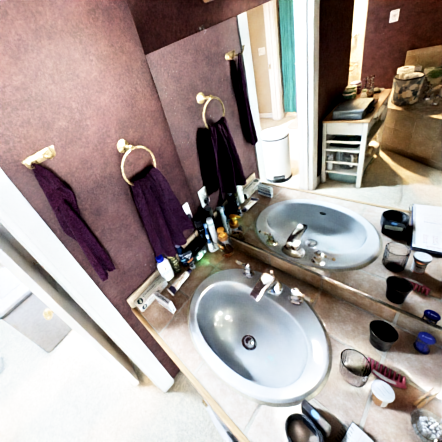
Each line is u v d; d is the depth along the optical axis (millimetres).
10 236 1016
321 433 575
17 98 655
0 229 966
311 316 818
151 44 823
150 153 917
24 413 1638
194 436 1250
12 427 1592
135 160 952
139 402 1459
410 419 578
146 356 1249
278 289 917
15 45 627
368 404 622
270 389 701
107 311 1011
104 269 908
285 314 873
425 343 678
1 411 1704
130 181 959
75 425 1476
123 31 807
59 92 720
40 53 667
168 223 1025
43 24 657
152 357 1285
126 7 795
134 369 1625
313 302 868
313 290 901
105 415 1465
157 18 740
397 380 634
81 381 1682
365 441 563
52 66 693
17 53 634
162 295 1034
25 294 1731
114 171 901
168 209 968
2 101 635
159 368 1350
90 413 1501
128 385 1557
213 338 976
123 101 863
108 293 1011
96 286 950
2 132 650
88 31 735
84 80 759
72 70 730
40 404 1650
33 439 1493
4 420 1646
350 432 582
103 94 809
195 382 790
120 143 884
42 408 1624
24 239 738
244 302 1039
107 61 794
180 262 1246
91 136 814
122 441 1335
